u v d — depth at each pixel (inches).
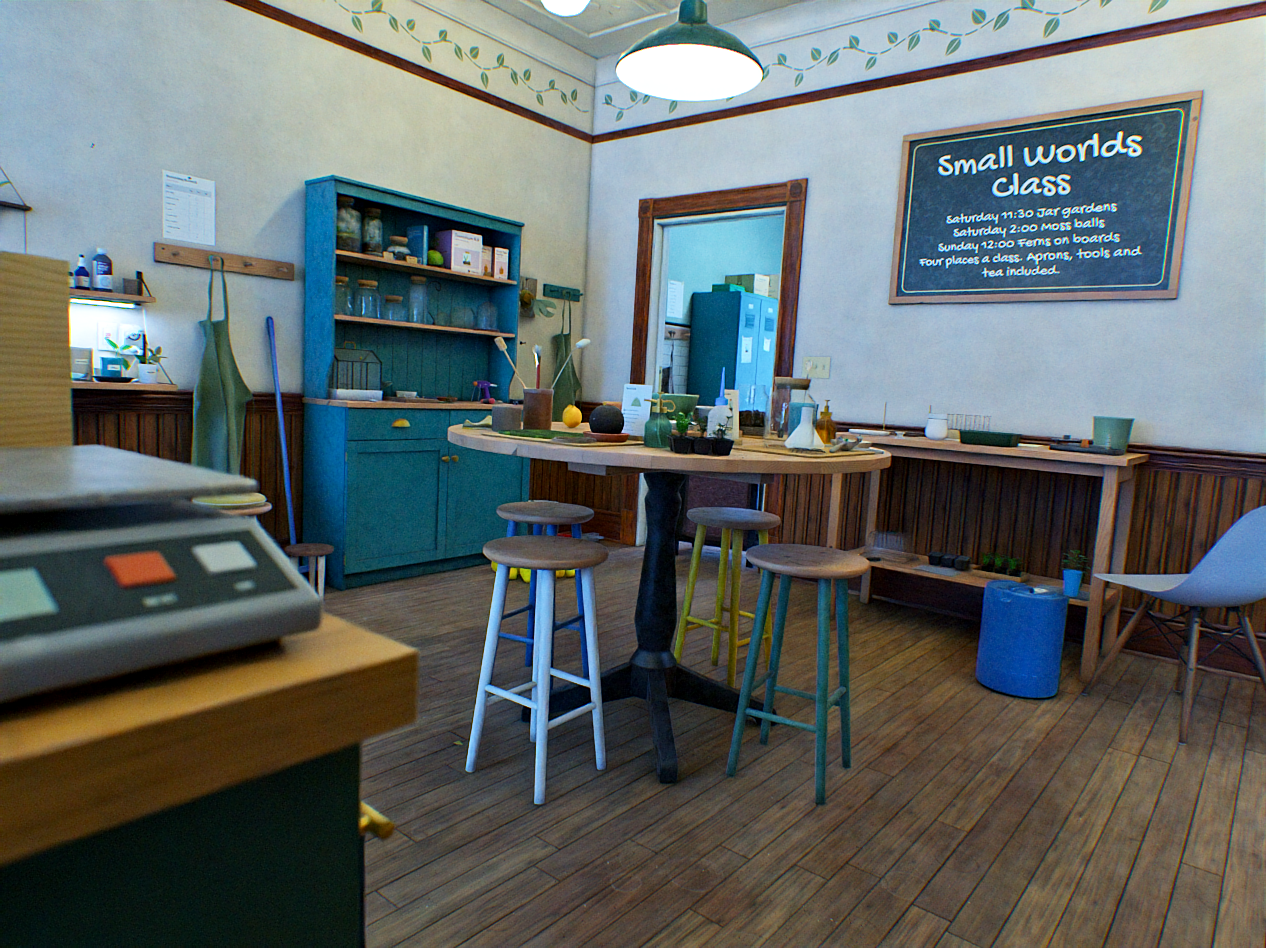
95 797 11.65
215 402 142.75
